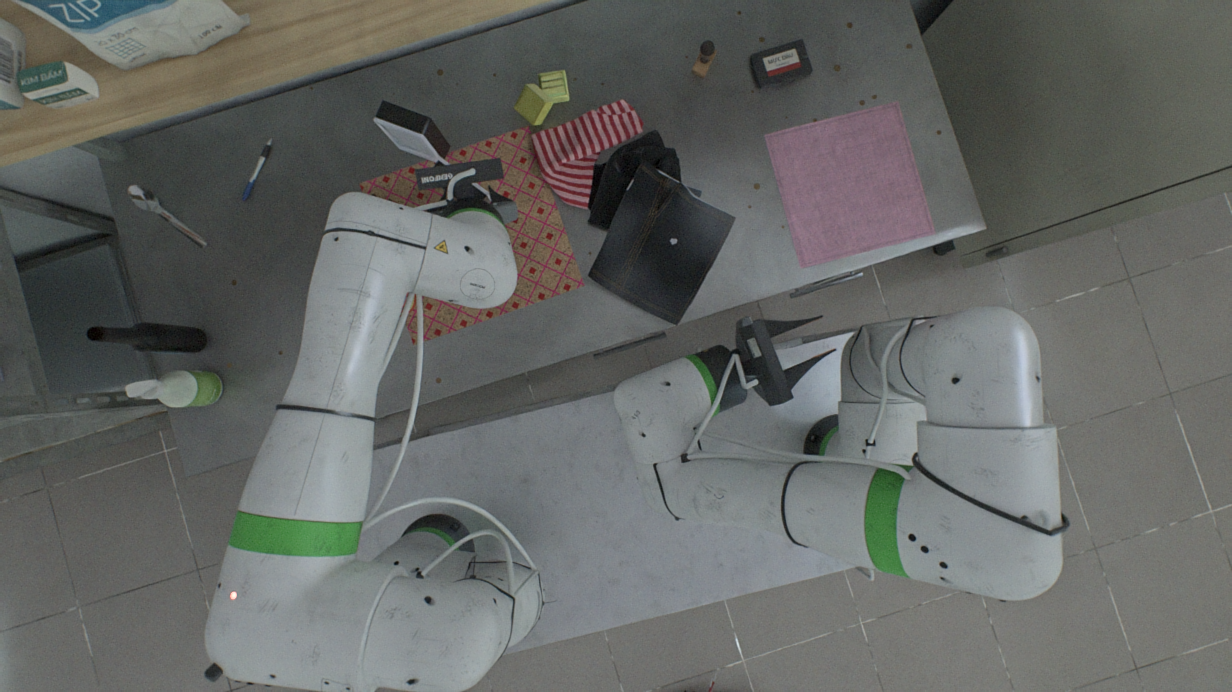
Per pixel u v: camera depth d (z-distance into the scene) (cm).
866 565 65.8
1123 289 203.8
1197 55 103.9
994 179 161.8
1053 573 55.1
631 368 202.6
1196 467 201.1
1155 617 198.8
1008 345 56.2
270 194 119.2
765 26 120.8
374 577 59.4
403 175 118.9
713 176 119.4
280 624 55.4
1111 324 203.2
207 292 118.3
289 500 58.2
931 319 68.5
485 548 118.5
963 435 56.8
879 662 198.2
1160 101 112.4
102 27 62.7
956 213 119.0
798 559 118.4
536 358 117.7
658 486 86.3
